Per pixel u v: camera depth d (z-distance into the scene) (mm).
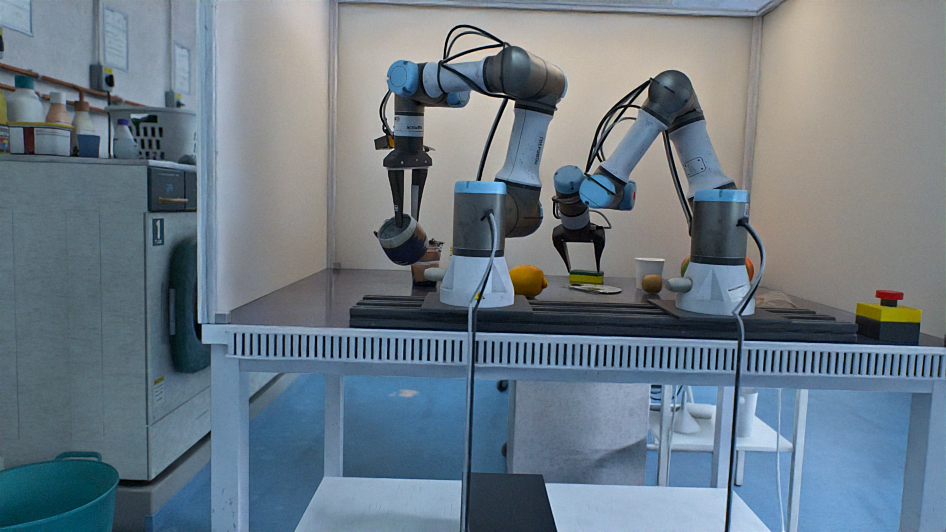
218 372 1002
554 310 1061
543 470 2089
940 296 1075
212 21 945
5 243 1872
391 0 1765
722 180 1140
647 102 1102
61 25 2818
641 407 2068
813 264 1476
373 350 963
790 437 2958
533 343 964
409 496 1739
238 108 1110
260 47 1213
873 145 1269
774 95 1695
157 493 1950
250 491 2233
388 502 1700
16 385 1909
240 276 1147
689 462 2623
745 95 1814
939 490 1026
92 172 1854
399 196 1296
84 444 1926
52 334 1897
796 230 1558
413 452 2630
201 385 2266
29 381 1910
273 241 1332
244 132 1143
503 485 1512
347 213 1836
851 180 1338
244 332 955
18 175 1856
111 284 1882
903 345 998
